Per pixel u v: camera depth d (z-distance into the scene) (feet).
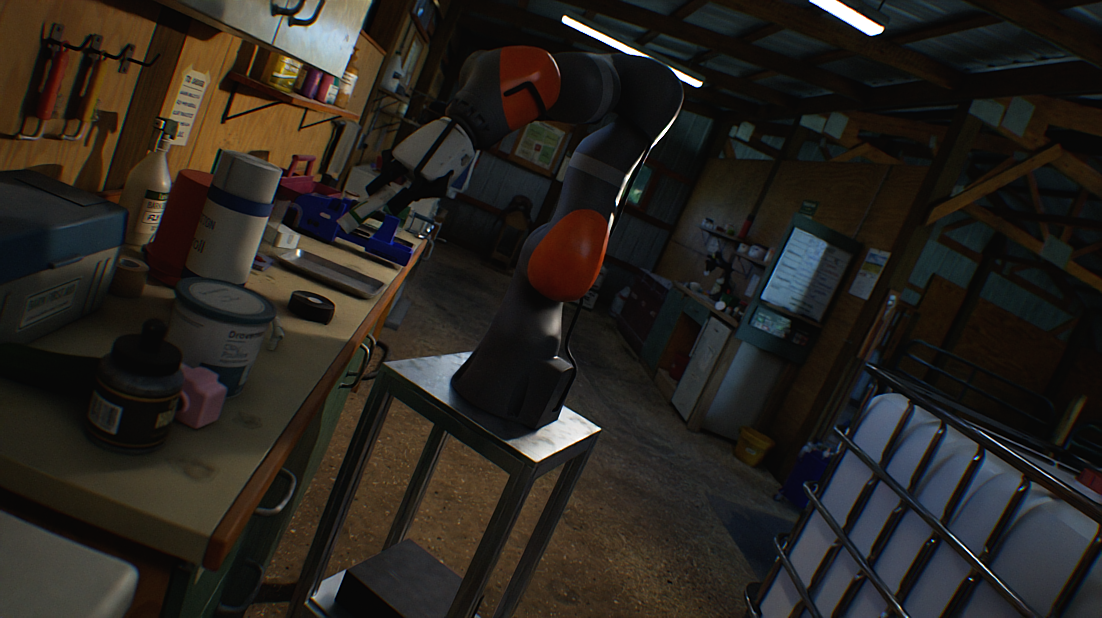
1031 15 8.970
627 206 28.911
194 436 2.494
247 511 2.245
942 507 4.719
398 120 18.934
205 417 2.553
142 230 4.146
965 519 4.396
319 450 6.089
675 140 28.663
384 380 4.669
